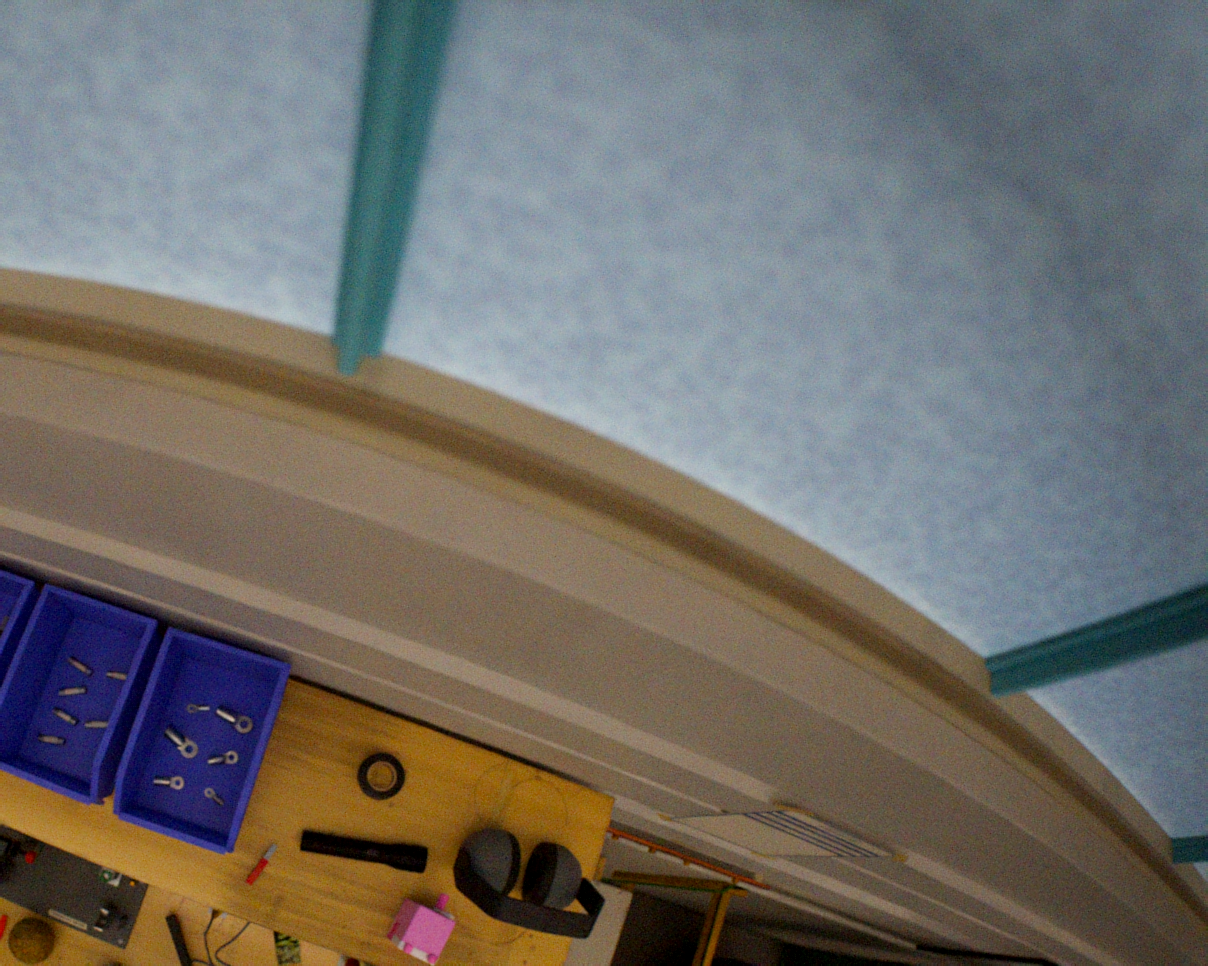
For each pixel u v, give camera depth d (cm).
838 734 42.1
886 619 34.8
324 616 69.0
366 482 42.0
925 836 53.4
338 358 36.8
